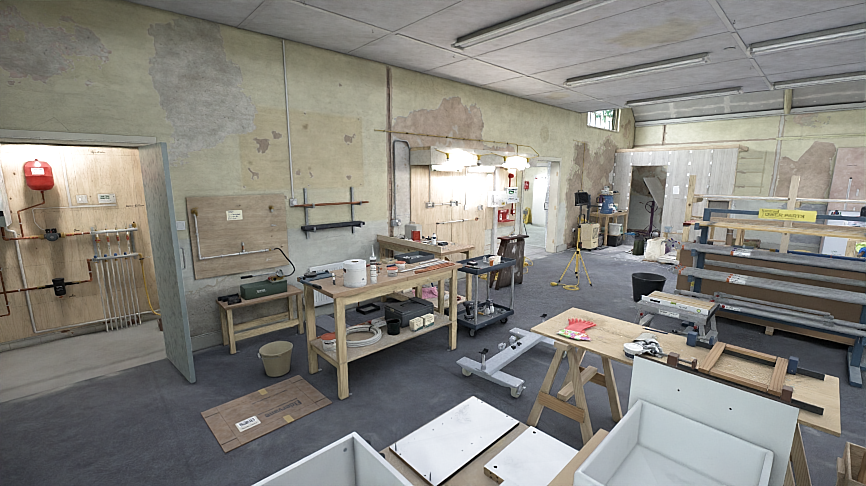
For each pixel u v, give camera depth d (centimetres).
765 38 390.2
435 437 172.6
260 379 326.2
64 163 385.2
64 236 388.9
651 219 1040.6
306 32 381.1
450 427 179.5
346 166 470.6
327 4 318.4
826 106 808.3
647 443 119.7
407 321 361.5
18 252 369.8
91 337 408.3
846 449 183.8
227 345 391.3
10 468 223.3
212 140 366.2
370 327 348.7
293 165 424.5
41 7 276.5
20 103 276.0
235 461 231.8
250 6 321.3
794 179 386.7
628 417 112.0
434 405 290.0
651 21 350.9
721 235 874.9
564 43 411.9
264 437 253.6
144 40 320.5
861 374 331.9
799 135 850.6
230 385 316.5
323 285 297.6
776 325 411.3
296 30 375.7
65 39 287.6
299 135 424.6
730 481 104.1
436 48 430.0
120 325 437.9
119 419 270.7
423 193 562.6
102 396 298.9
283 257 428.8
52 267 390.3
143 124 327.9
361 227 472.7
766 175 901.5
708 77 548.3
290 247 434.8
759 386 171.2
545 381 252.5
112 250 422.6
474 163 568.0
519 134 712.3
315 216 451.0
